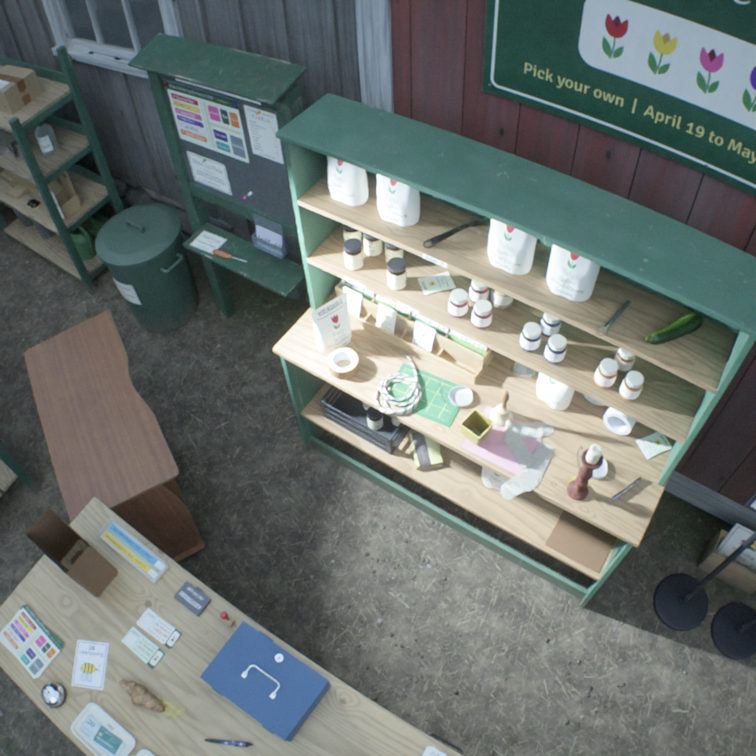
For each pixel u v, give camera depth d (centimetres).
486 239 208.8
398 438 284.0
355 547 295.8
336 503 309.0
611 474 222.7
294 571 289.7
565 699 251.1
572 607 274.8
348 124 201.7
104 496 233.7
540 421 236.4
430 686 257.8
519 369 249.7
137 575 197.9
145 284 337.8
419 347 254.8
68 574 175.0
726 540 270.6
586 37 170.0
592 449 197.1
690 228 170.6
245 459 323.9
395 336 254.7
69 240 358.0
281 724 163.3
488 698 253.5
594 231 170.0
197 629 187.8
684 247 166.2
